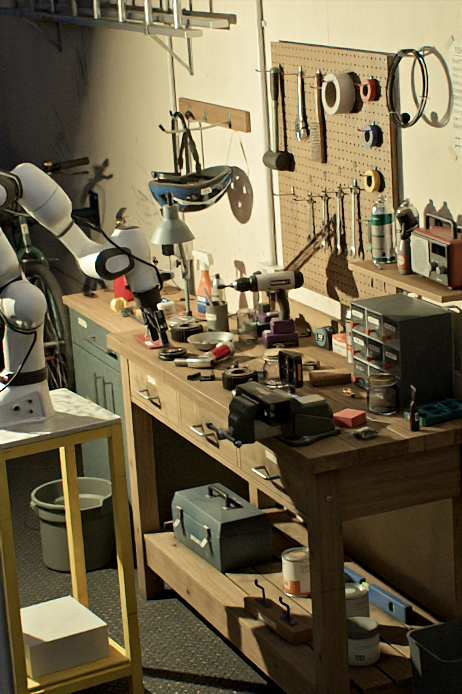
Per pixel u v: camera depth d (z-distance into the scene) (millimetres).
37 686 4735
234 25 5606
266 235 5634
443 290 4292
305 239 5294
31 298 4561
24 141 8115
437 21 4400
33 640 4784
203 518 5295
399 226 4542
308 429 4283
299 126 5160
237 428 4210
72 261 7701
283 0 5231
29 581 5868
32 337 4646
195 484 5798
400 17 4575
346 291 5084
